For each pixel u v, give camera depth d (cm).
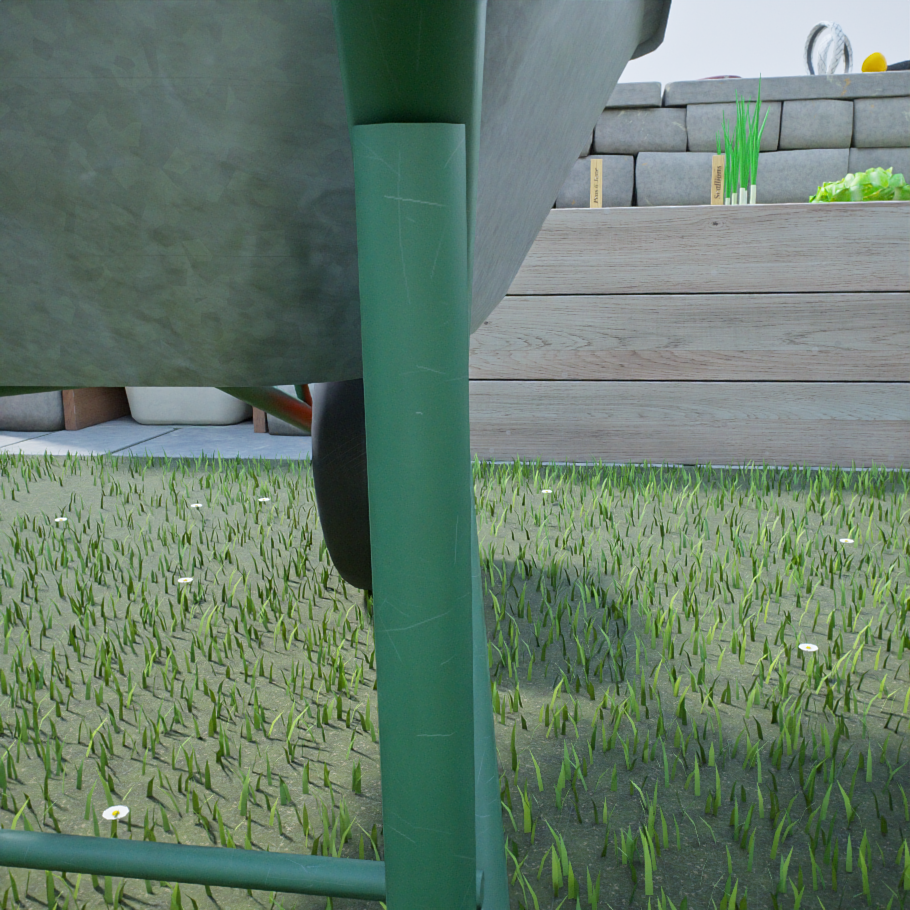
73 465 195.9
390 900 25.0
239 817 69.1
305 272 36.1
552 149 59.8
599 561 128.9
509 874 62.2
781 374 184.9
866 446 184.8
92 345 38.7
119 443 223.9
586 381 191.2
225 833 67.2
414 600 22.2
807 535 137.2
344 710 85.9
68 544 140.4
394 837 24.3
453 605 22.5
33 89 32.3
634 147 257.1
